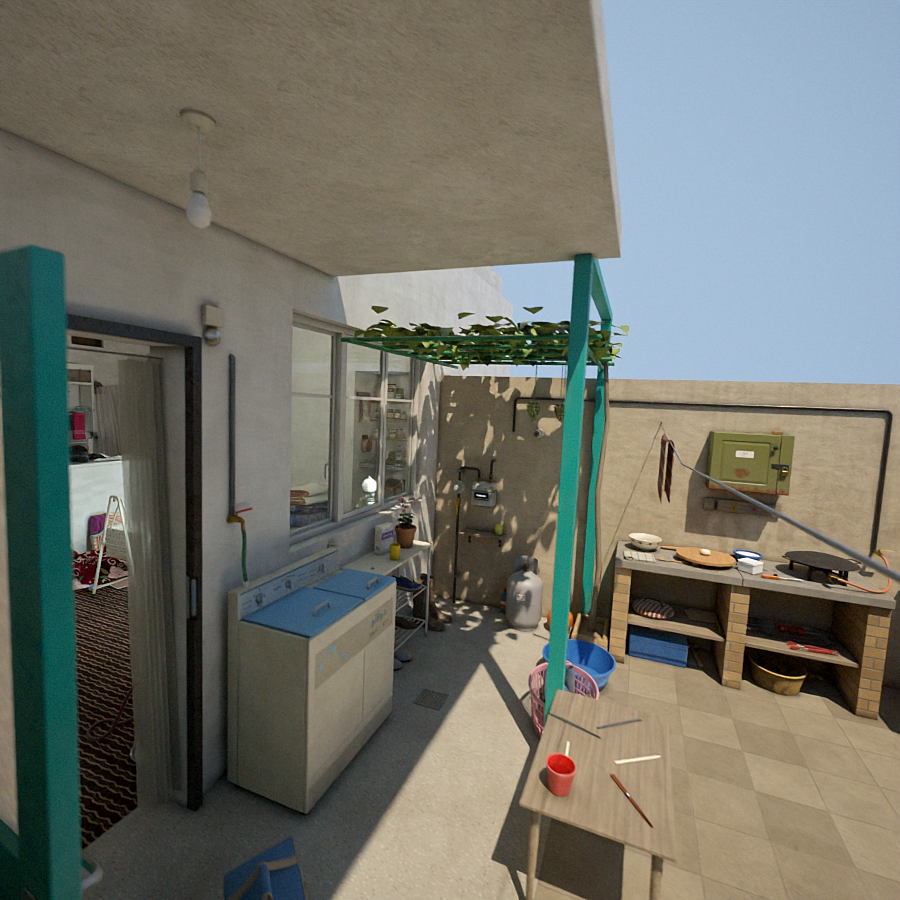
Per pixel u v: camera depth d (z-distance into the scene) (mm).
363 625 2417
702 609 3745
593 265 2378
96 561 4680
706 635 3308
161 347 1989
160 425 2022
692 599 3782
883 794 2378
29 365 631
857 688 3009
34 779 696
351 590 2510
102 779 2260
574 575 4110
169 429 2004
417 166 1462
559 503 2324
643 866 1944
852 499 3362
